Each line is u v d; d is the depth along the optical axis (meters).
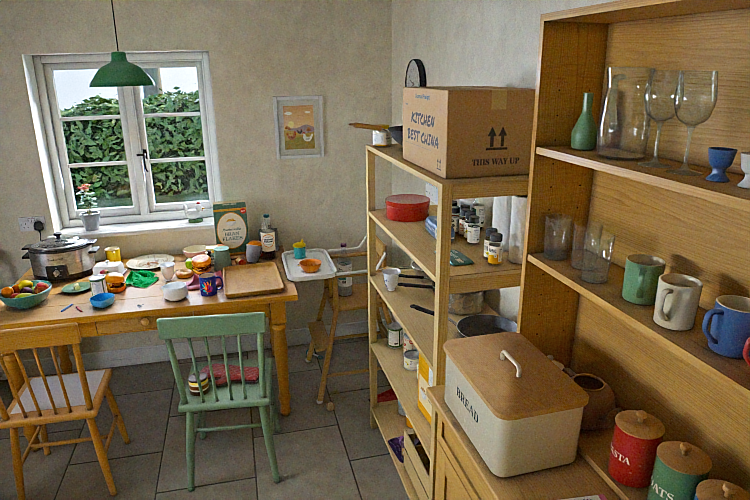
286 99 3.243
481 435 1.308
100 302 2.530
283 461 2.629
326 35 3.206
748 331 0.919
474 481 1.417
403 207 2.273
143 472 2.547
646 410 1.358
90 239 3.004
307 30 3.171
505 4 1.924
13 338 2.033
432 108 1.667
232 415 2.991
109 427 2.878
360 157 3.490
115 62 2.464
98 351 3.438
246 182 3.354
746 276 1.043
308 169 3.428
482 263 1.796
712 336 0.953
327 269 2.996
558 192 1.480
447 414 1.500
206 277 2.739
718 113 1.072
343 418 2.963
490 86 1.938
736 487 0.991
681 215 1.195
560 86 1.384
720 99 1.064
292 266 3.047
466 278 1.669
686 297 1.024
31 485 2.446
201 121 3.350
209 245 3.415
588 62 1.384
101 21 2.882
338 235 3.615
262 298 2.670
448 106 1.552
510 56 1.928
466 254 1.885
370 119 3.430
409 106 1.884
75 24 2.854
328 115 3.356
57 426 2.878
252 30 3.094
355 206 3.583
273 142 3.321
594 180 1.488
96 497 2.385
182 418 2.962
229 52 3.099
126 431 2.725
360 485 2.472
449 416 1.491
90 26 2.875
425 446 1.944
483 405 1.281
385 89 3.395
